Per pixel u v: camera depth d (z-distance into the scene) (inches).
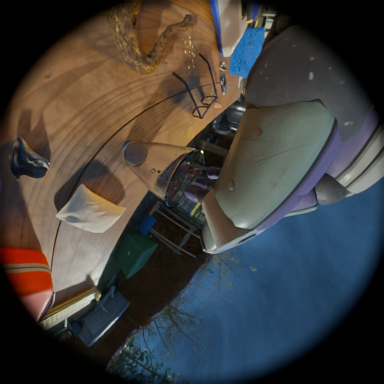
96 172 3.73
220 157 90.59
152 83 3.08
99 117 2.34
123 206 7.15
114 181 5.26
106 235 6.14
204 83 5.99
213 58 3.65
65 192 2.26
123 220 7.85
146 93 3.37
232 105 34.08
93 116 2.06
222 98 11.19
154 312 39.78
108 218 4.76
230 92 11.96
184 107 6.74
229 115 40.24
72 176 2.44
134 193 7.83
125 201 7.16
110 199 5.52
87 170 3.15
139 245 43.77
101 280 32.85
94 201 3.66
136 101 3.32
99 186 4.27
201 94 7.02
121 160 5.02
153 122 5.40
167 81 3.60
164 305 42.18
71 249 2.76
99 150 3.36
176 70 3.22
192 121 9.27
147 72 2.08
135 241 44.85
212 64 4.30
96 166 3.58
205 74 5.03
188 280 53.95
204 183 3.08
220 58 3.98
